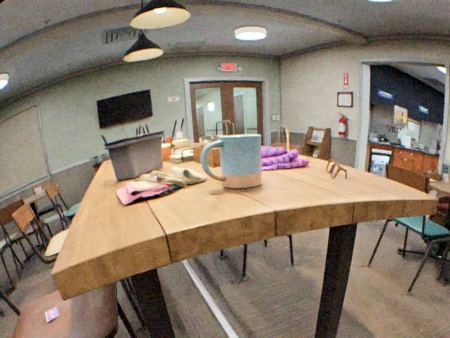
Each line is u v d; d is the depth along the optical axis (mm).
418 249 2359
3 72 1026
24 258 2749
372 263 2106
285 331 1534
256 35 2221
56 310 658
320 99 3489
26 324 633
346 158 3733
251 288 1854
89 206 515
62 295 301
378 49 1996
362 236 2520
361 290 1816
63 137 3092
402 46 1683
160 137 737
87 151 3506
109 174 945
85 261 293
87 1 601
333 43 2457
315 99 3581
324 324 966
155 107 3550
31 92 2137
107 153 3718
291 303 1720
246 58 3440
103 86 2822
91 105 2967
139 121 3604
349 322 1574
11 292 2097
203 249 364
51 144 3048
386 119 3500
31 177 3183
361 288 1834
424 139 4302
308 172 622
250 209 380
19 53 798
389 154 3825
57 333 601
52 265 2420
